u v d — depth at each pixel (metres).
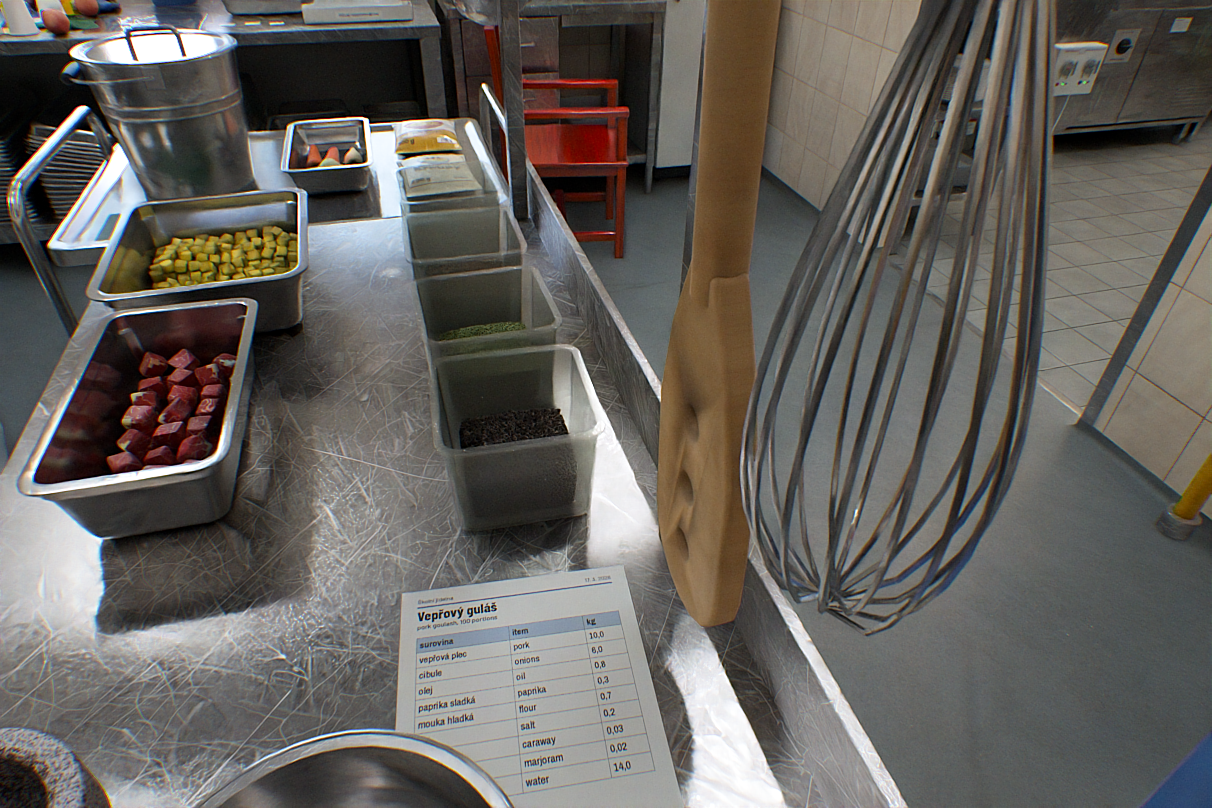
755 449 0.444
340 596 0.689
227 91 1.422
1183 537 1.928
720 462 0.450
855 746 0.492
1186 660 1.651
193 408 0.851
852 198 0.234
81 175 2.833
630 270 3.079
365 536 0.748
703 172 0.382
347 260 1.224
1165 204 3.754
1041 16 0.199
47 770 0.474
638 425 0.882
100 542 0.735
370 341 1.032
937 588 0.311
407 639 0.652
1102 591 1.799
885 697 1.566
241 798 0.470
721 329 0.415
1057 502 2.040
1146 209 3.698
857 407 2.364
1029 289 0.231
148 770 0.559
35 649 0.639
